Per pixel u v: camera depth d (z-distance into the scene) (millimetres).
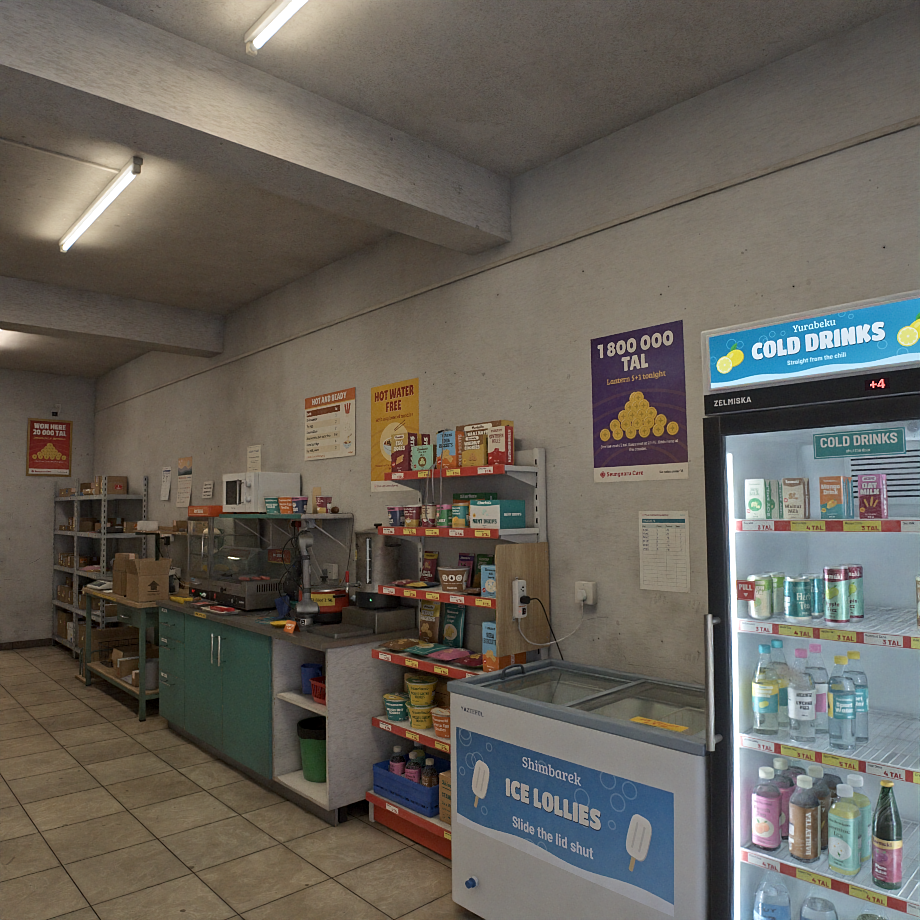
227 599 4345
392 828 3143
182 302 5158
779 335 1707
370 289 4072
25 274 4452
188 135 2283
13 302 4503
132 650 5690
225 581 4460
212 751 4163
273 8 2074
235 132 2339
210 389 5641
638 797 1942
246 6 2089
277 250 4156
